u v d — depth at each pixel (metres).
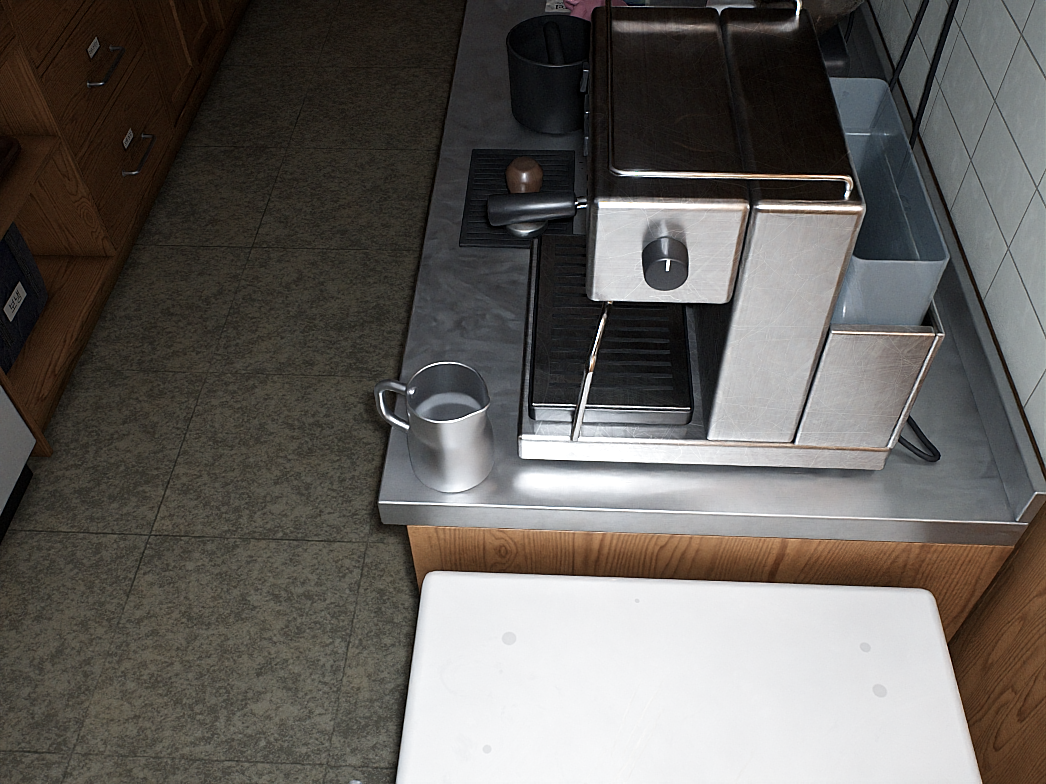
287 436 2.148
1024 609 0.950
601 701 0.889
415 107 2.995
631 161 0.746
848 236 0.727
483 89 1.417
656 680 0.901
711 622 0.939
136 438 2.150
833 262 0.747
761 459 0.939
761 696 0.890
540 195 0.934
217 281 2.485
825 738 0.863
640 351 0.973
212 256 2.549
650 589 0.964
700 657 0.916
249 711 1.735
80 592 1.898
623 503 0.935
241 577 1.915
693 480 0.952
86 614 1.867
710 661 0.913
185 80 2.815
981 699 1.041
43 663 1.801
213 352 2.320
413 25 3.324
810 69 0.829
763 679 0.900
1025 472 0.895
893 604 0.949
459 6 3.407
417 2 3.430
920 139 1.271
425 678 0.906
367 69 3.143
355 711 1.732
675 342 0.982
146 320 2.395
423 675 0.908
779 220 0.719
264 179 2.765
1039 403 0.907
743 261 0.755
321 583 1.904
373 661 1.795
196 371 2.280
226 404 2.212
